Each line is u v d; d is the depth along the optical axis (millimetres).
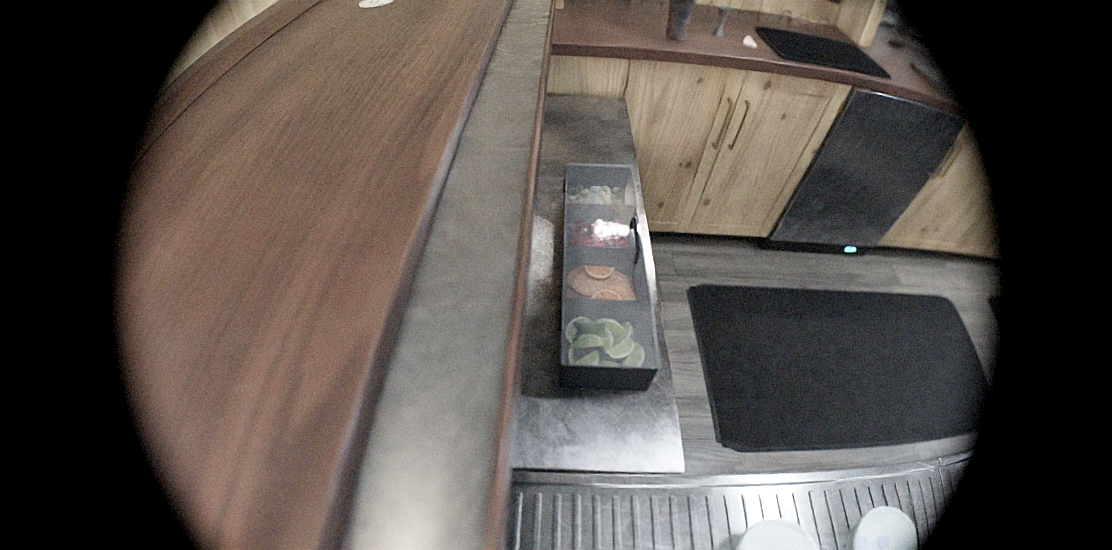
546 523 523
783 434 1338
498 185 510
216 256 389
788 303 1696
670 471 562
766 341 1574
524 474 555
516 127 598
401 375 345
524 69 730
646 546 507
